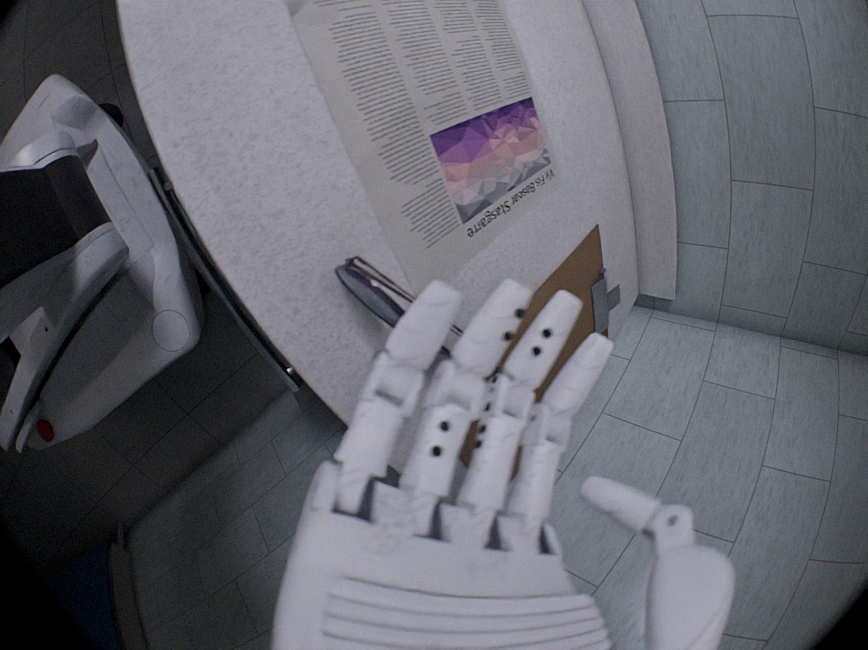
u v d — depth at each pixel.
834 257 0.245
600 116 0.384
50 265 0.122
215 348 0.693
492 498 0.080
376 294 0.143
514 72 0.256
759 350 0.397
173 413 0.606
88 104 0.200
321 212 0.171
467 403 0.096
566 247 0.354
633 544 0.277
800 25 0.128
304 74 0.146
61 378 0.202
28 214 0.091
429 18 0.189
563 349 0.383
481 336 0.093
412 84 0.193
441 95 0.210
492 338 0.094
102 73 0.330
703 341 0.484
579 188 0.359
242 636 0.218
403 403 0.086
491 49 0.233
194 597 0.274
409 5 0.176
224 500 0.530
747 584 0.131
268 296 0.157
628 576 0.241
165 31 0.084
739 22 0.203
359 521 0.055
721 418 0.354
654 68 0.335
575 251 0.364
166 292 0.343
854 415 0.173
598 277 0.424
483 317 0.095
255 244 0.148
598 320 0.436
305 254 0.168
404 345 0.085
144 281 0.324
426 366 0.088
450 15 0.200
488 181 0.254
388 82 0.181
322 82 0.154
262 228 0.150
